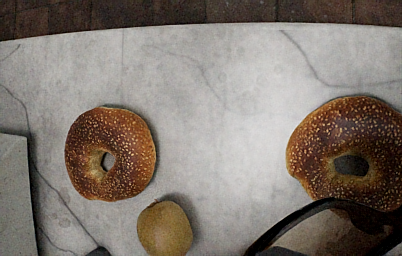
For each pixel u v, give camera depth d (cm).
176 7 124.7
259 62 28.3
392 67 24.3
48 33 150.1
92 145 32.3
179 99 31.4
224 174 30.6
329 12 104.9
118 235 35.9
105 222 36.3
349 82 25.8
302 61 27.0
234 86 29.3
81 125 32.3
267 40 27.8
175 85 31.4
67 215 38.4
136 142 30.6
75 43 35.2
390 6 96.9
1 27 162.7
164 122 32.2
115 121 31.0
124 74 33.3
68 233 38.8
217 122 30.3
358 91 25.6
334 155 24.7
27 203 37.8
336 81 26.1
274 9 111.6
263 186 29.3
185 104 31.2
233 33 28.8
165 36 31.2
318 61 26.5
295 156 25.9
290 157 26.3
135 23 131.8
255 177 29.5
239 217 30.5
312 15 107.1
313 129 25.0
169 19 126.3
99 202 36.3
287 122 28.0
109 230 36.2
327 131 24.4
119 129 30.7
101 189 33.0
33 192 40.3
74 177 34.1
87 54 34.8
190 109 31.1
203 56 30.1
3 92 40.6
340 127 23.9
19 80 39.2
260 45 28.1
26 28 155.1
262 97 28.6
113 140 30.9
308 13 107.5
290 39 27.1
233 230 30.8
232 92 29.5
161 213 29.5
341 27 25.5
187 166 31.8
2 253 34.0
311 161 25.3
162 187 33.1
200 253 32.4
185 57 30.7
